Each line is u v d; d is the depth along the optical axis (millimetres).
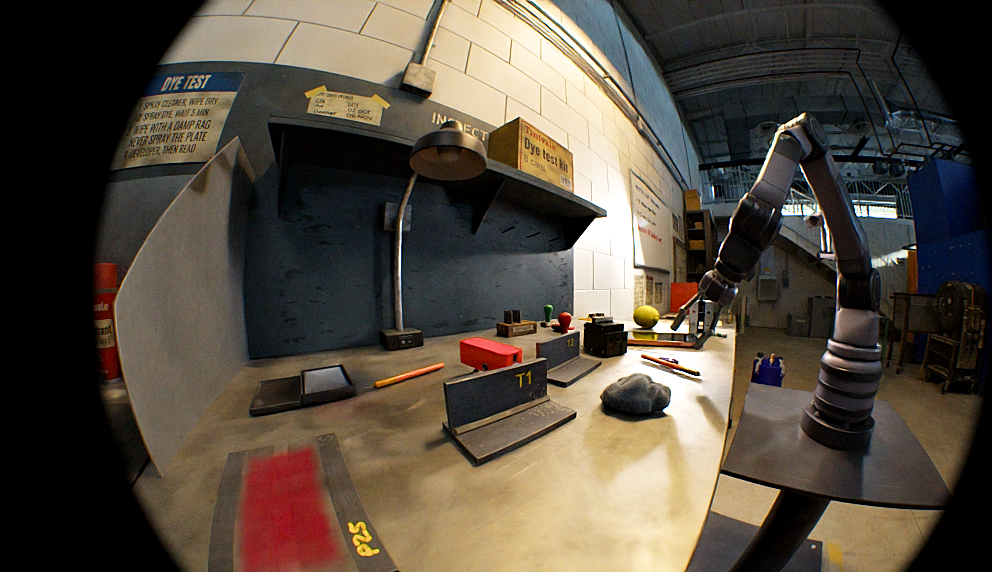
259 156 275
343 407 226
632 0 2195
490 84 743
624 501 129
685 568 70
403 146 404
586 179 1235
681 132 3781
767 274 4851
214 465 65
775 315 4867
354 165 432
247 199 266
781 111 2774
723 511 741
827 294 3833
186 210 87
